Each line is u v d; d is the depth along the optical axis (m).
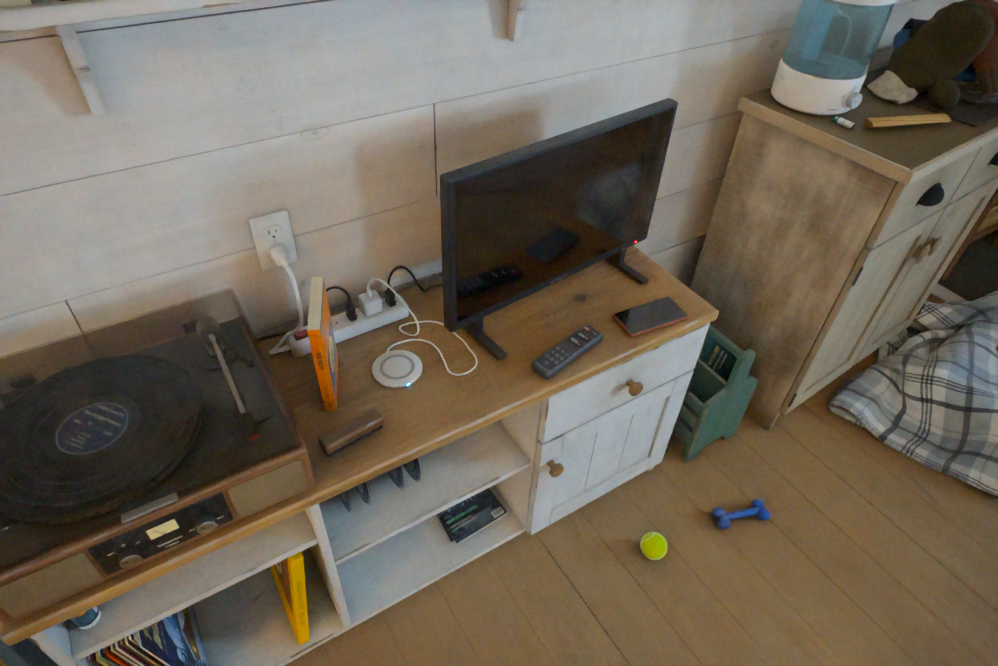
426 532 1.552
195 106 0.976
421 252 1.394
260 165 1.086
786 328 1.723
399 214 1.302
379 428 1.110
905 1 1.801
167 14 0.887
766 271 1.707
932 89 1.513
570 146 1.137
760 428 1.919
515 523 1.578
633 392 1.335
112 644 1.046
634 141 1.246
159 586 1.057
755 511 1.678
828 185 1.477
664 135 1.297
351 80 1.082
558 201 1.203
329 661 1.393
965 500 1.756
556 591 1.526
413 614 1.474
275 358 1.234
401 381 1.188
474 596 1.511
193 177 1.038
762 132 1.564
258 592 1.429
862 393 1.981
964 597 1.550
